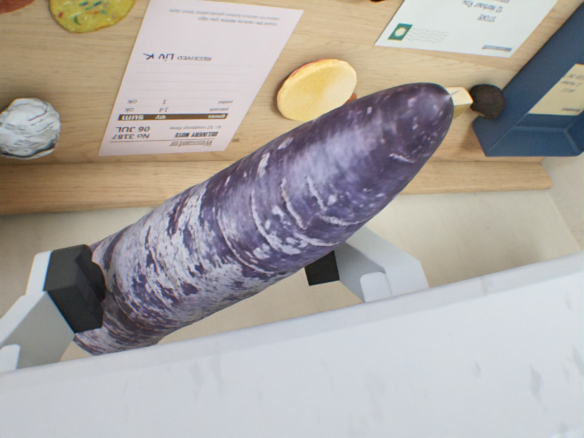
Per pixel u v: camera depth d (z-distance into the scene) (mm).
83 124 590
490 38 715
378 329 116
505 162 1057
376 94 95
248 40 577
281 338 119
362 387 108
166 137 658
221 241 127
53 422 112
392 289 133
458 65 746
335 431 103
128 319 181
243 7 539
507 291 117
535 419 98
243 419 107
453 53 720
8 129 498
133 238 163
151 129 636
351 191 100
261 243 118
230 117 670
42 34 475
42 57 496
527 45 761
